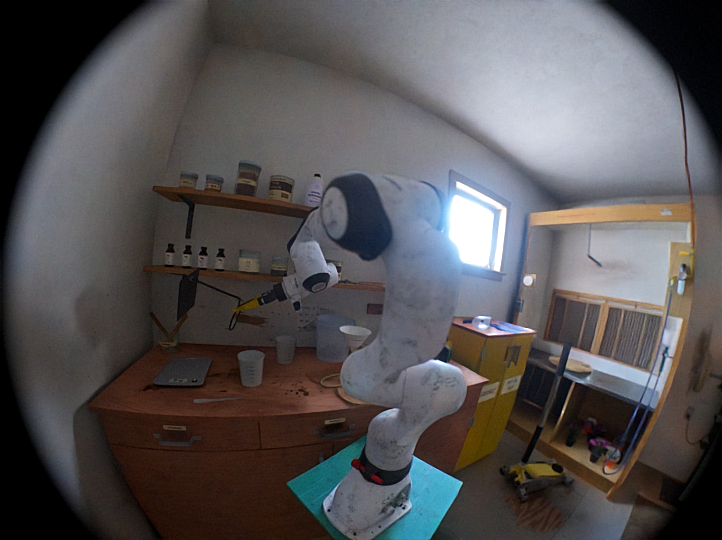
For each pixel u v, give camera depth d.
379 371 0.352
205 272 0.713
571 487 1.002
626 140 0.813
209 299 0.892
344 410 0.643
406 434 0.375
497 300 1.757
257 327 1.006
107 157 0.357
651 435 1.006
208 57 0.646
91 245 0.379
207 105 0.721
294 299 0.684
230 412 0.513
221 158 0.810
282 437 0.584
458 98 1.036
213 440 0.494
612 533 0.535
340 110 0.993
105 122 0.294
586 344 1.582
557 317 1.879
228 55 0.686
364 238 0.257
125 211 0.514
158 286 0.779
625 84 0.479
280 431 0.579
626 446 1.125
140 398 0.433
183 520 0.451
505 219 1.642
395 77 0.956
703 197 0.716
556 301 1.907
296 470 0.619
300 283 0.678
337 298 1.161
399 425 0.392
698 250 0.830
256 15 0.529
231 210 0.876
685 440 0.701
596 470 0.978
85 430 0.302
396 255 0.276
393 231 0.263
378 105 1.072
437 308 0.274
